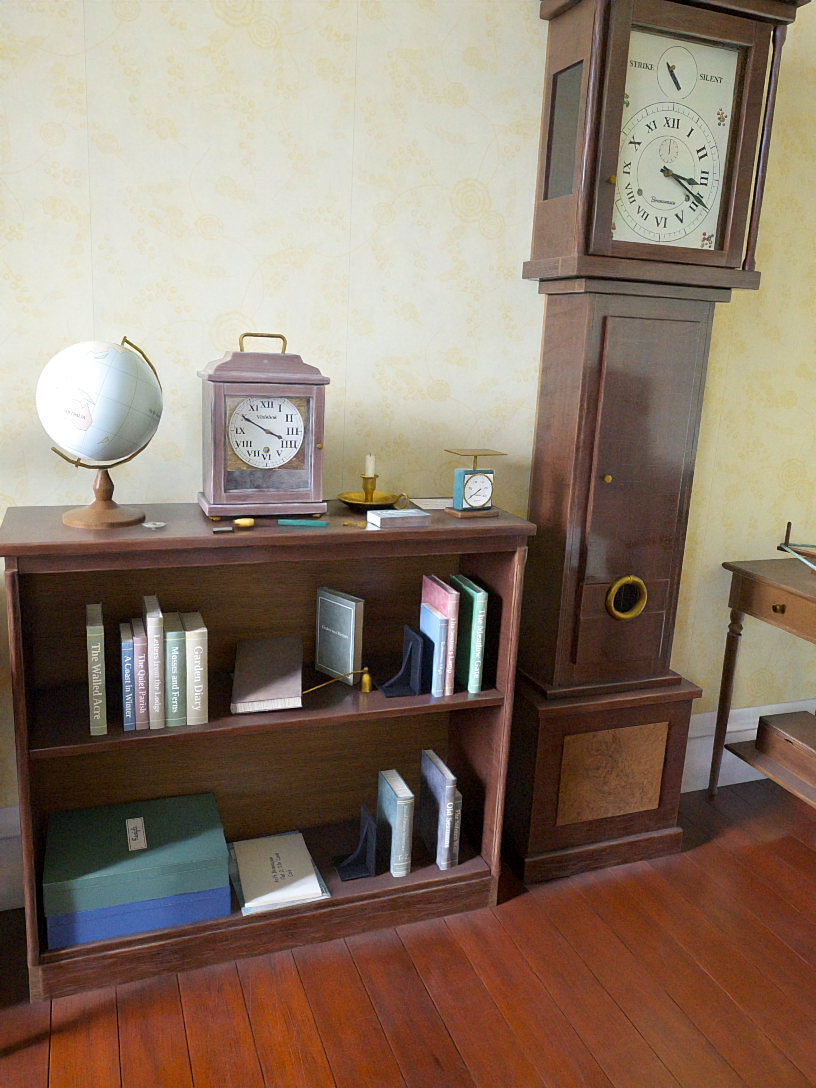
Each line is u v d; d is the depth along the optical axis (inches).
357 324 75.12
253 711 67.98
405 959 71.57
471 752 80.98
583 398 74.58
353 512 71.43
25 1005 64.80
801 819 96.15
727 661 94.91
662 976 71.11
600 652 80.72
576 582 78.74
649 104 70.75
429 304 77.02
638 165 71.66
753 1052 63.88
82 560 58.91
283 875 74.51
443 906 76.66
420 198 74.55
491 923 76.49
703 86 72.11
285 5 67.29
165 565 61.00
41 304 66.04
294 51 68.29
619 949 74.02
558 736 80.10
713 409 90.70
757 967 72.72
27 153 63.44
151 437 65.56
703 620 96.89
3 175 63.22
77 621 70.77
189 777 77.41
